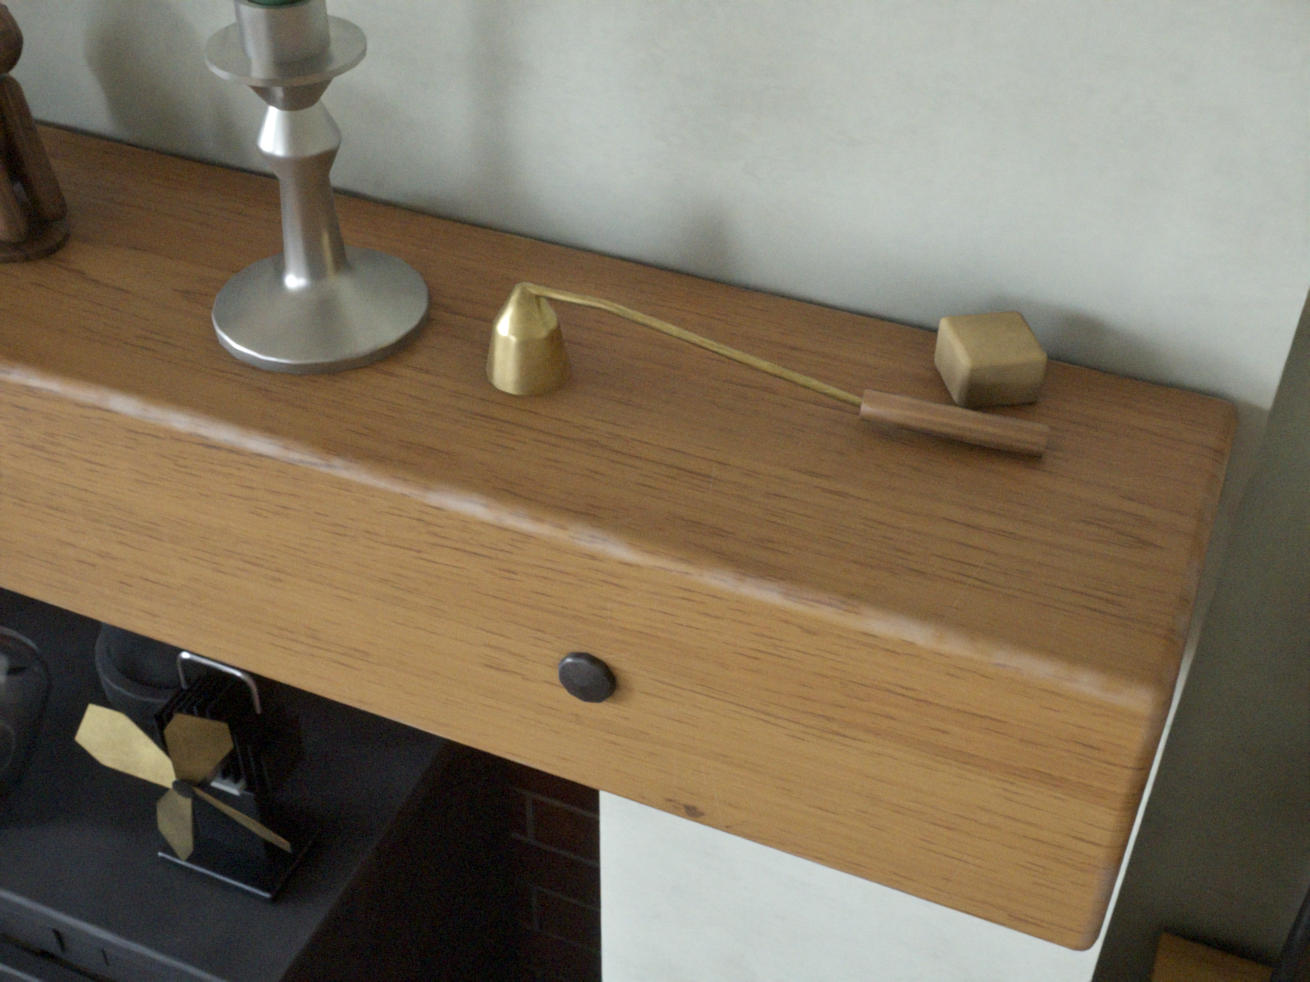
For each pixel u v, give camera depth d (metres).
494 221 0.686
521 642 0.575
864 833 0.563
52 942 1.216
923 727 0.520
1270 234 0.556
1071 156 0.567
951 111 0.575
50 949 1.225
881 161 0.598
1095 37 0.539
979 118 0.573
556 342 0.588
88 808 1.242
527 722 0.601
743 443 0.570
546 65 0.631
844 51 0.578
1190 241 0.568
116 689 1.300
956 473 0.558
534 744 0.608
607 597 0.544
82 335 0.618
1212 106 0.538
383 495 0.558
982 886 0.555
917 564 0.521
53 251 0.663
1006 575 0.518
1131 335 0.599
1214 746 1.227
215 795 1.166
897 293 0.629
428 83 0.658
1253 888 1.298
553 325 0.585
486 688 0.599
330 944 1.211
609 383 0.597
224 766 1.132
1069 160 0.569
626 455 0.564
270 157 0.575
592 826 1.597
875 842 0.563
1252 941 1.334
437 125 0.669
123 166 0.722
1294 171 0.540
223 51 0.556
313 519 0.581
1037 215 0.586
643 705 0.569
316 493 0.572
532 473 0.555
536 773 1.582
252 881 1.176
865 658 0.513
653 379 0.599
